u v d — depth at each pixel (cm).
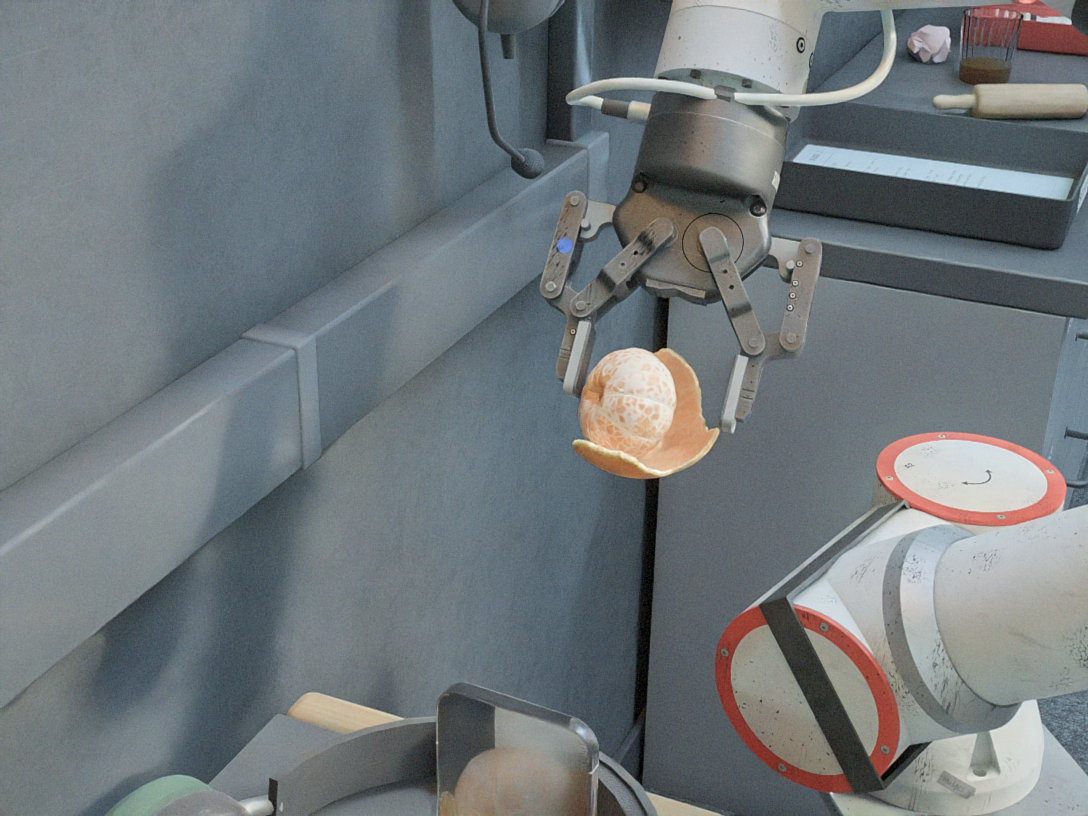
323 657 112.4
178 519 84.7
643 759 194.9
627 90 146.9
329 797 78.2
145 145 82.3
